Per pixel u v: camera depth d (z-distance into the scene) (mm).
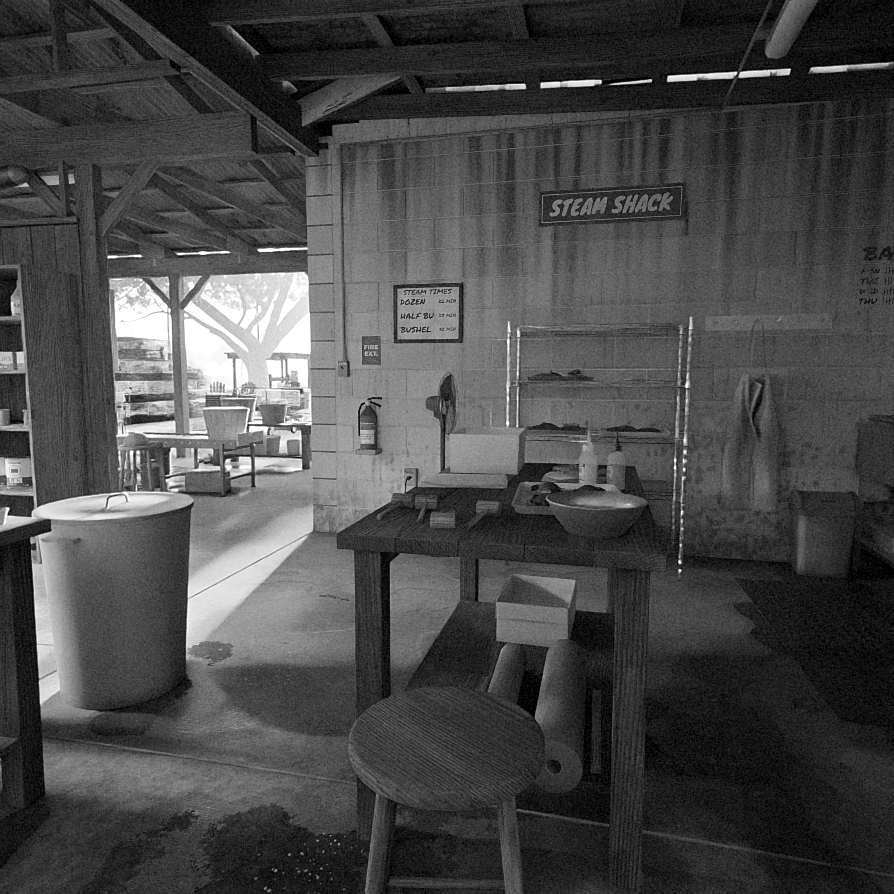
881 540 3719
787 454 4094
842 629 3054
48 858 1625
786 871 1584
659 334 4202
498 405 4503
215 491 6573
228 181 7223
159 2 2975
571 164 4224
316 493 4909
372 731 1142
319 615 3221
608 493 1668
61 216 4310
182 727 2208
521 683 2016
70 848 1658
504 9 3408
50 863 1609
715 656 2767
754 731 2192
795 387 4043
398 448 4712
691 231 4094
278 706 2343
